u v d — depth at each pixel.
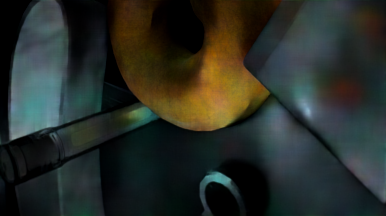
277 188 0.202
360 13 0.108
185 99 0.184
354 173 0.115
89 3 0.253
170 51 0.206
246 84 0.165
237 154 0.216
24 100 0.308
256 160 0.208
